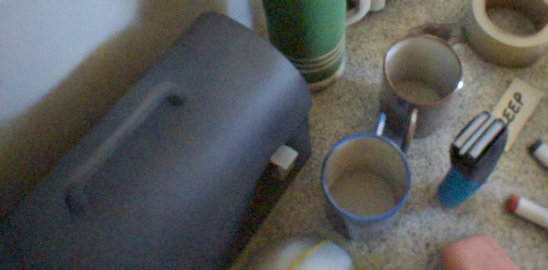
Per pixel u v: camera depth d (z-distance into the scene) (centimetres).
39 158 49.0
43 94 45.3
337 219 49.0
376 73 64.3
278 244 51.6
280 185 53.7
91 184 37.9
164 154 39.2
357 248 53.7
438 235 54.2
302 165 57.3
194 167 39.8
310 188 57.1
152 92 37.9
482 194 56.3
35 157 48.5
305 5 48.3
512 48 60.9
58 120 48.5
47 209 37.2
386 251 53.5
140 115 37.2
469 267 48.2
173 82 42.2
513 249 53.3
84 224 36.5
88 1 44.2
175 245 39.0
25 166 48.0
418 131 57.3
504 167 57.8
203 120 40.8
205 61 43.0
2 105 42.3
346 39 66.9
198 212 40.0
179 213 38.9
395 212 46.2
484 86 63.0
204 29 45.4
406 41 55.7
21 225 37.0
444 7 69.2
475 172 43.1
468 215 55.2
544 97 62.1
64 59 45.3
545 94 62.3
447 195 50.9
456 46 66.0
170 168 39.1
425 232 54.4
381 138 49.7
